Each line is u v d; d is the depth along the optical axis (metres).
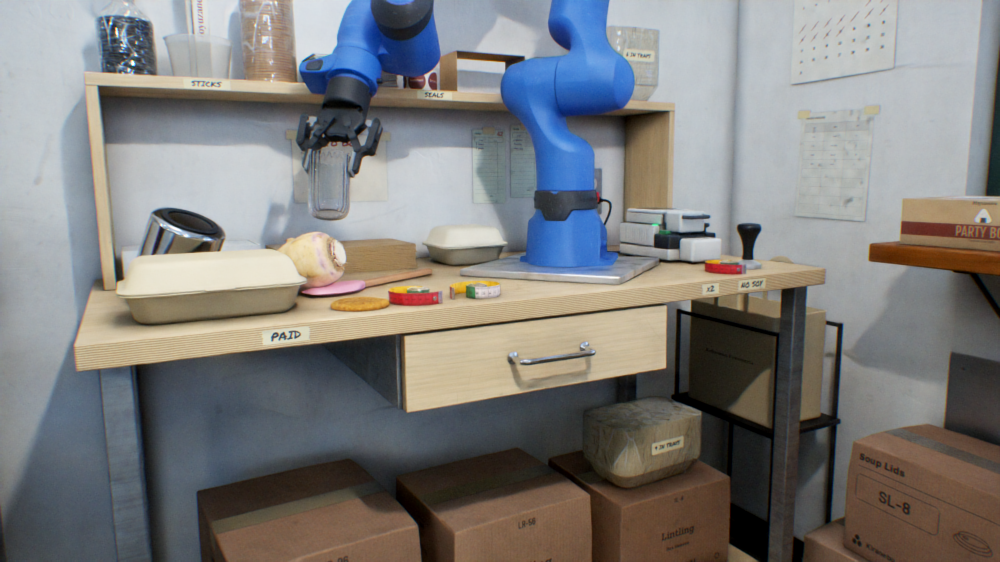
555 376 1.113
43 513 1.322
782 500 1.447
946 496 1.284
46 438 1.309
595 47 1.268
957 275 1.501
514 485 1.382
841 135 1.714
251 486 1.294
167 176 1.348
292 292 0.957
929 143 1.531
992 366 1.453
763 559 2.011
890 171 1.614
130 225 1.329
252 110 1.404
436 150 1.598
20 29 1.211
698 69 1.926
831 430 1.672
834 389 1.655
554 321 1.098
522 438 1.810
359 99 1.177
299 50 1.431
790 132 1.846
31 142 1.240
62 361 1.305
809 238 1.820
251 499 1.242
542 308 1.078
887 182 1.622
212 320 0.919
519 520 1.270
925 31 1.519
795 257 1.863
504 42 1.643
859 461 1.452
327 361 1.542
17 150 1.231
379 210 1.554
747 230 1.357
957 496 1.266
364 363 1.153
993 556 1.214
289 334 0.901
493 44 1.631
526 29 1.665
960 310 1.501
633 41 1.616
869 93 1.644
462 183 1.639
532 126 1.314
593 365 1.145
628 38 1.607
